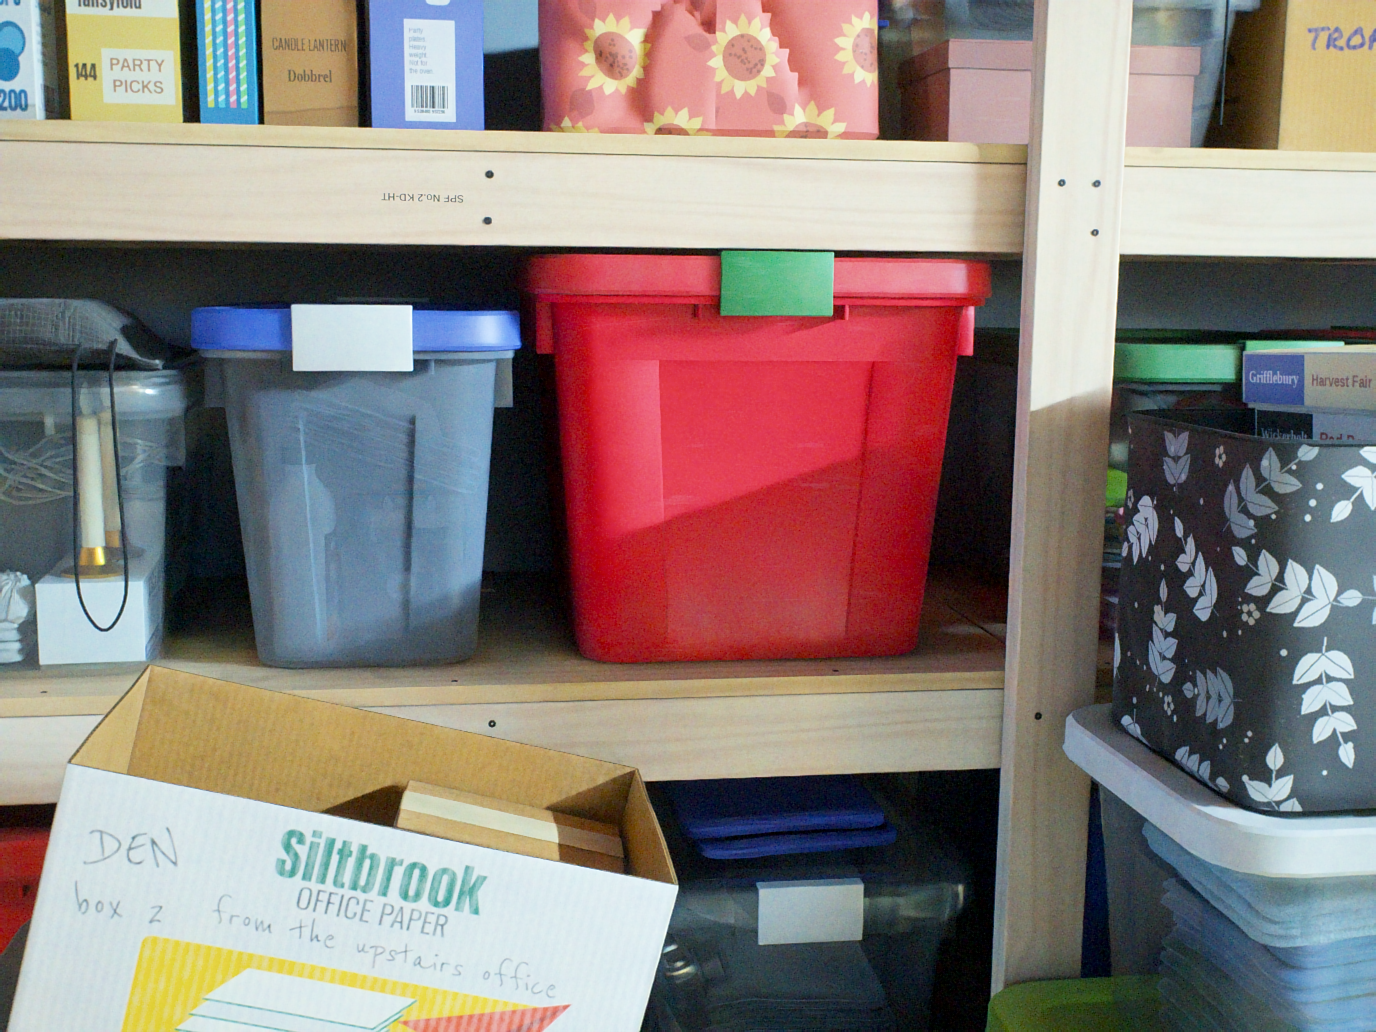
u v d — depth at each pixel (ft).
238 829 3.699
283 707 4.605
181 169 4.784
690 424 5.307
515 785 4.746
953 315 5.369
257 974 3.760
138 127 4.744
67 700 4.978
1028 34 7.156
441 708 5.166
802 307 5.118
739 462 5.363
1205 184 5.277
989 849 7.173
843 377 5.347
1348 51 5.520
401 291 6.918
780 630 5.525
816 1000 5.951
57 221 4.754
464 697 5.168
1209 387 7.555
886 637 5.580
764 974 6.064
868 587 5.525
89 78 4.829
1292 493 4.113
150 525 6.071
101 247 6.555
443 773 4.707
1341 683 4.202
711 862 7.554
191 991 3.743
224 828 3.694
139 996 3.725
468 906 3.802
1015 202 5.189
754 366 5.287
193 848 3.690
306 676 5.257
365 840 3.744
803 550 5.472
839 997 5.958
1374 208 5.380
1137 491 4.838
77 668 5.328
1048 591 5.288
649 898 3.866
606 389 5.222
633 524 5.345
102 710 4.999
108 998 3.714
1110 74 5.042
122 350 4.956
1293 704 4.204
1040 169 5.058
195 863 3.696
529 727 5.221
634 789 4.716
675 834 7.504
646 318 5.186
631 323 5.183
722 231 5.059
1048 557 5.269
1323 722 4.214
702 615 5.473
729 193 5.043
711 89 5.129
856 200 5.108
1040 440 5.200
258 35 5.045
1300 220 5.347
